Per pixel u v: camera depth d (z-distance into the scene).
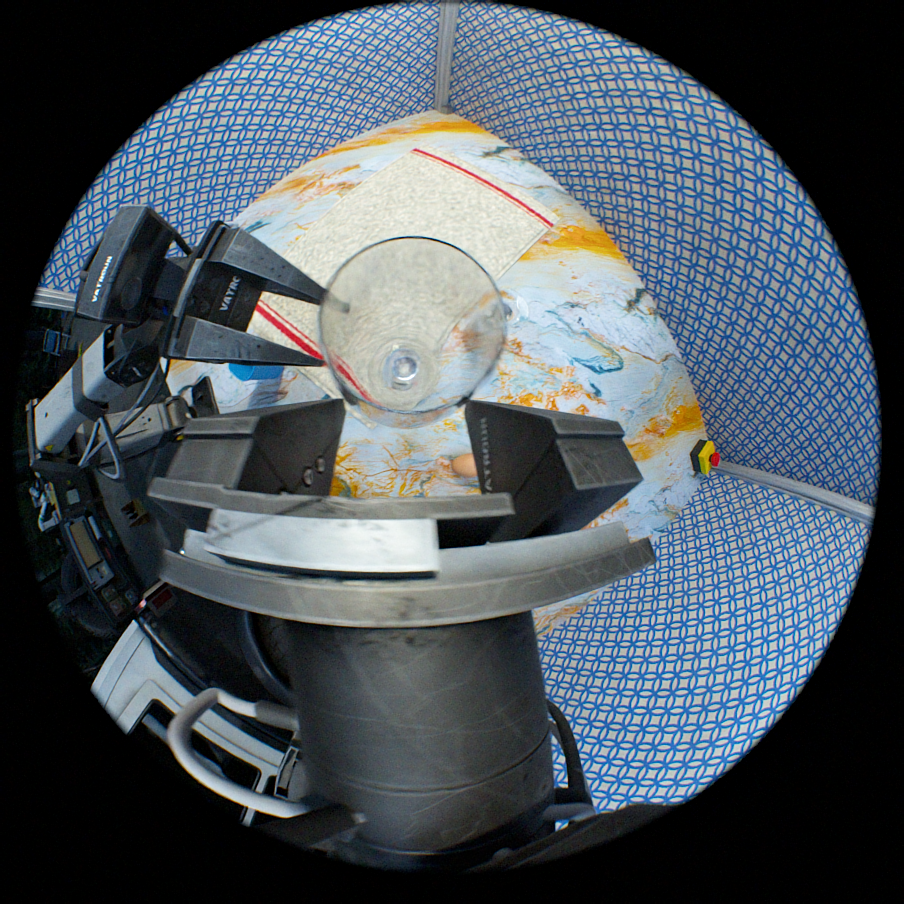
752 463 0.337
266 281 0.115
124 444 0.167
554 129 0.233
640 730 0.144
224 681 0.397
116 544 1.179
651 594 0.408
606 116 0.126
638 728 0.151
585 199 0.365
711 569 0.314
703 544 0.380
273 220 0.355
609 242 0.408
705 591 0.290
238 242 0.086
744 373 0.281
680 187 0.156
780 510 0.210
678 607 0.321
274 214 0.352
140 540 1.320
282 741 0.345
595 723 0.223
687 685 0.158
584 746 0.184
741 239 0.121
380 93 0.198
